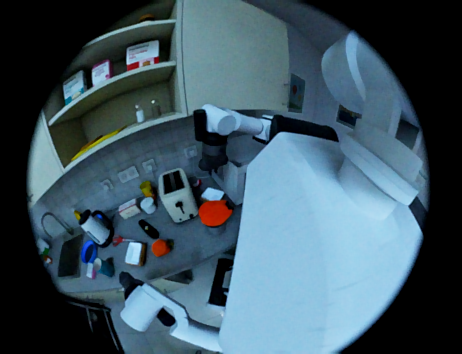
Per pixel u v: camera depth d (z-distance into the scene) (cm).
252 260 5.5
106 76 15.3
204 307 75.3
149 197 65.3
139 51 16.6
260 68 36.8
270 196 7.8
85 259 28.6
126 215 57.9
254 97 46.0
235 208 67.1
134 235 51.3
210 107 30.4
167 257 44.6
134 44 13.4
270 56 33.3
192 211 58.4
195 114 27.4
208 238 53.3
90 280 20.7
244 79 38.1
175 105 43.7
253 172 12.1
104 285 23.5
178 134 67.5
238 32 20.6
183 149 75.2
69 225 36.8
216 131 30.3
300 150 8.8
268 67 37.6
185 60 23.8
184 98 33.3
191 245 50.3
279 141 11.7
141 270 37.3
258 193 9.2
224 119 27.8
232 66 32.2
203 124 30.3
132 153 56.8
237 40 23.7
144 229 52.9
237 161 53.8
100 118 32.0
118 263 36.5
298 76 77.9
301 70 75.1
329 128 18.4
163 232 54.8
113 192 59.8
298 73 76.7
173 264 42.4
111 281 27.3
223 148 38.9
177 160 77.4
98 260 28.3
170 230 56.0
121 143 49.3
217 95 38.3
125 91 32.2
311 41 45.3
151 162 66.6
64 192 29.5
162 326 48.8
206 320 63.6
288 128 19.1
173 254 46.1
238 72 35.0
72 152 20.5
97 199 52.8
